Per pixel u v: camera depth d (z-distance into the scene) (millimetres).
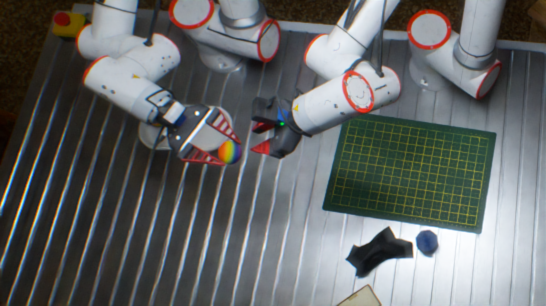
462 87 1440
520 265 1460
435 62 1434
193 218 1495
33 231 1471
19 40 2553
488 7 1193
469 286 1442
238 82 1602
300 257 1467
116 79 1087
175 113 1074
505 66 1631
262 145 1102
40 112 1565
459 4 2646
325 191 1511
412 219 1489
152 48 1165
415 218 1490
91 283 1429
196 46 1514
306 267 1450
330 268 1450
